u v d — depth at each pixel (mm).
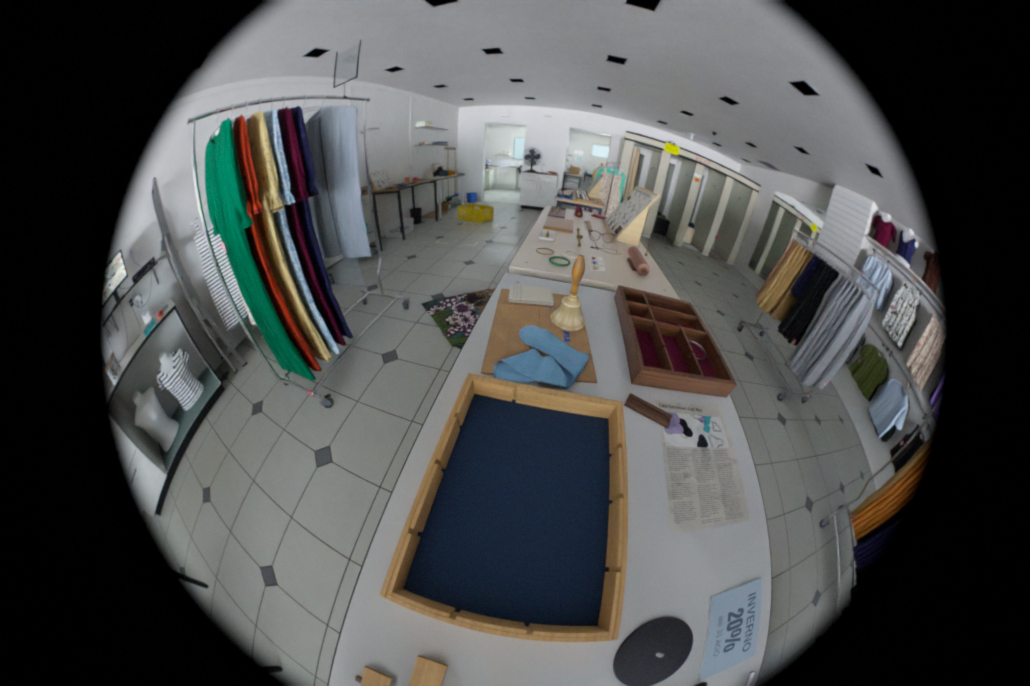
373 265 2623
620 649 107
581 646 120
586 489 279
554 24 922
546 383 423
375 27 646
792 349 2079
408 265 2639
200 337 898
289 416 1049
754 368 1741
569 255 898
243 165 372
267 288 773
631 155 3705
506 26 991
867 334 1005
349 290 2163
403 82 2124
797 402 1396
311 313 1068
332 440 1023
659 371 405
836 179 978
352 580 529
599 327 561
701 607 130
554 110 4101
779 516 700
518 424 351
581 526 240
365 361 1486
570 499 268
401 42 1020
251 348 1375
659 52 979
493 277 2511
